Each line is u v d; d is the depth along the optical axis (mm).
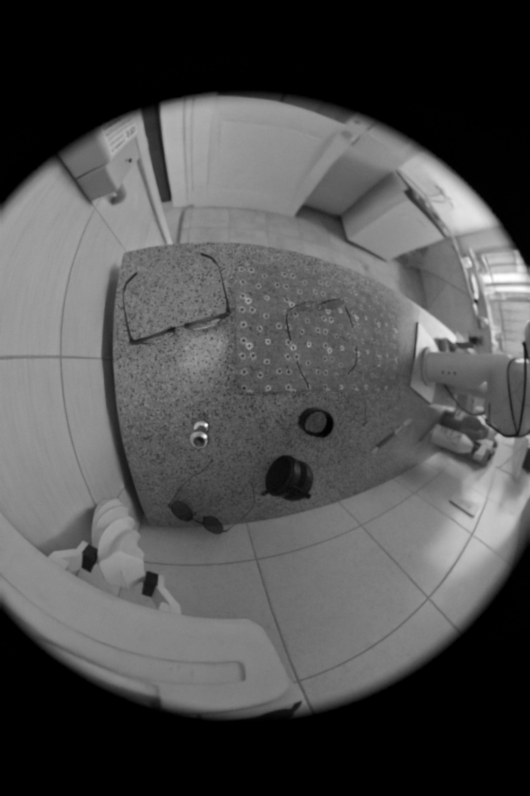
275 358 287
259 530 334
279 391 300
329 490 379
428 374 347
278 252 250
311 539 294
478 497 175
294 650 75
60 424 144
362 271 1162
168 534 306
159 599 69
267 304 266
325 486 372
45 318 101
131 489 320
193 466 305
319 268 268
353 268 1144
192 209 825
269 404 306
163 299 239
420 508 279
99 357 235
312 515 365
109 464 253
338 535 290
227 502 334
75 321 159
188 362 269
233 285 254
